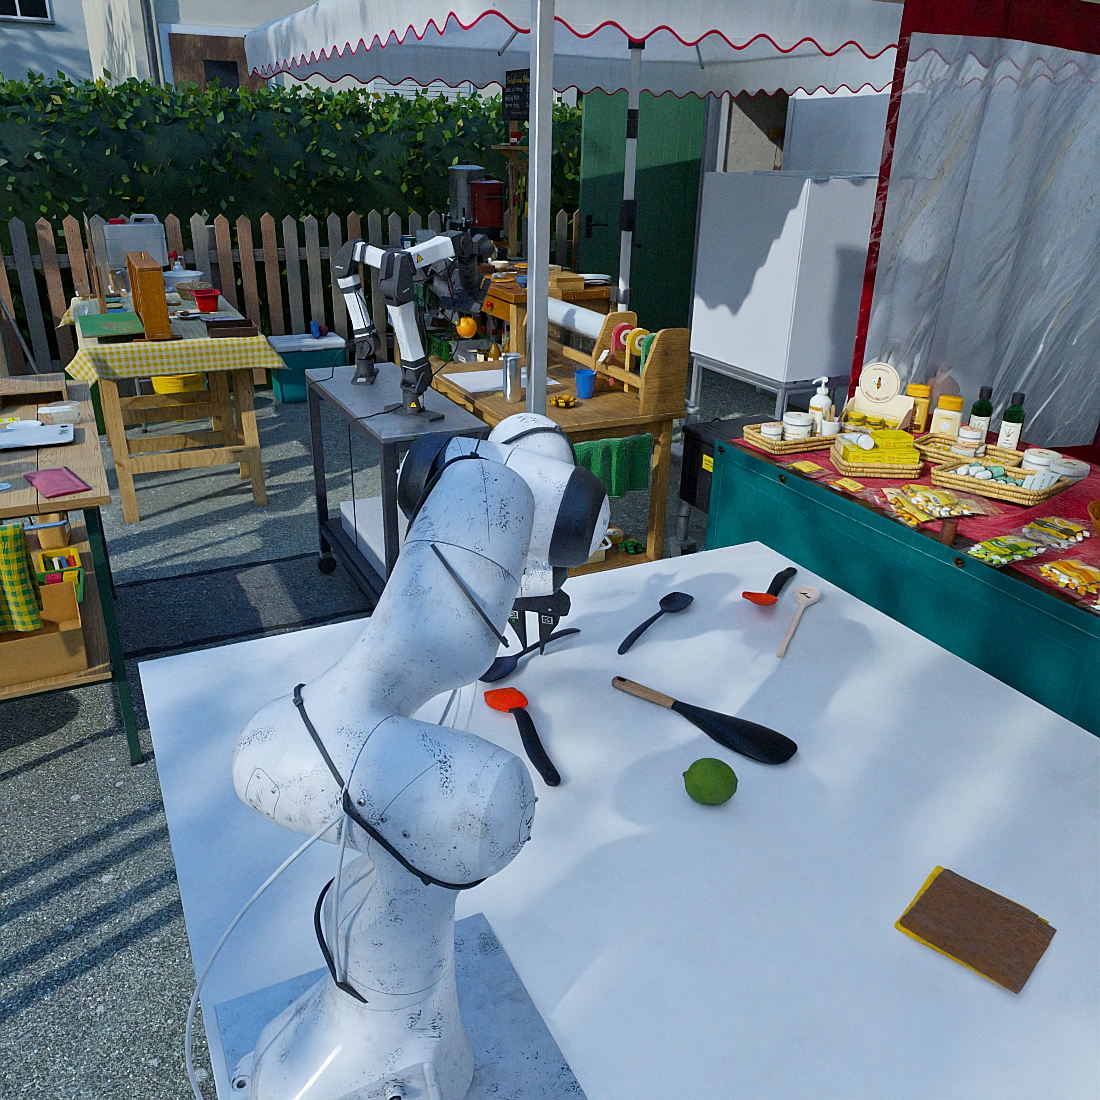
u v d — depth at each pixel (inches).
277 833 47.03
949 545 76.05
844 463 90.16
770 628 68.02
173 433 205.09
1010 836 48.00
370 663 29.45
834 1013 37.99
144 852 86.18
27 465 91.45
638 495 175.61
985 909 42.47
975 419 99.31
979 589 73.01
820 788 51.25
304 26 144.26
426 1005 31.40
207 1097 64.49
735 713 57.80
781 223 134.28
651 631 67.22
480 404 113.28
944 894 43.27
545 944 40.92
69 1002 71.25
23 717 105.43
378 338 124.32
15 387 110.87
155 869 84.24
